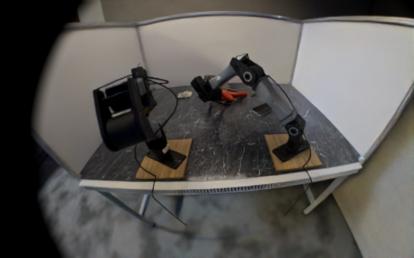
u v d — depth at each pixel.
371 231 0.668
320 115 0.852
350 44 0.526
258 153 0.566
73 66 0.330
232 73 0.487
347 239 0.886
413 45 0.237
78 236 0.659
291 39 1.003
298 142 0.494
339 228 0.971
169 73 1.075
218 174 0.480
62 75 0.285
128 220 0.917
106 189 0.396
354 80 0.563
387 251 0.508
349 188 0.930
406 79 0.302
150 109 0.572
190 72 1.110
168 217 1.011
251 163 0.525
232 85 1.187
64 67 0.286
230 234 0.963
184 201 1.144
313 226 1.008
